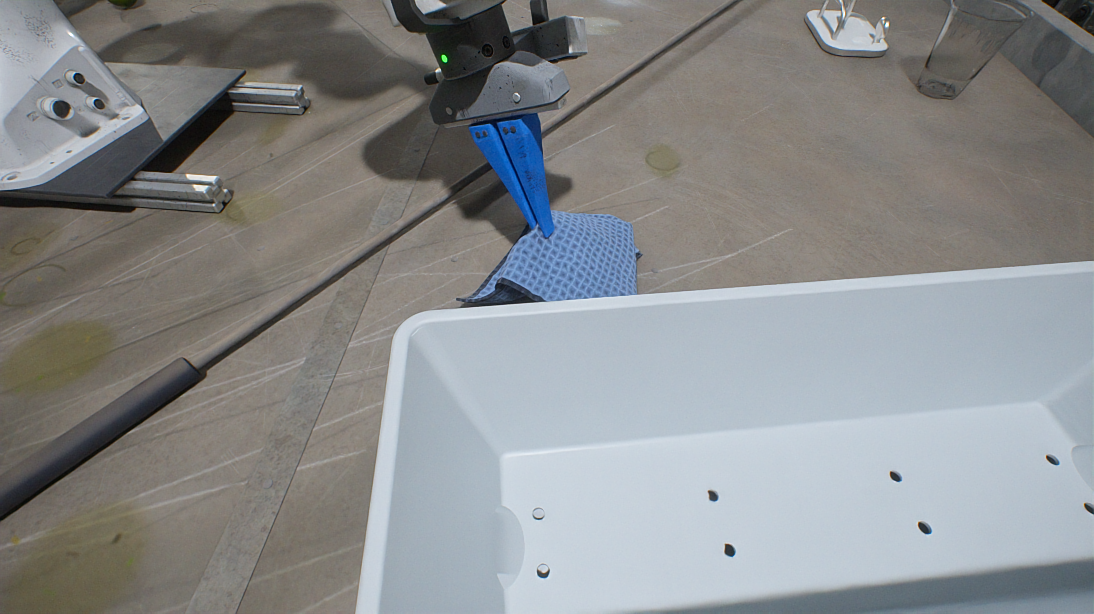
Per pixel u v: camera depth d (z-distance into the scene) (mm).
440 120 363
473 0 281
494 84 315
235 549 316
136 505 334
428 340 248
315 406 383
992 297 273
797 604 273
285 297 434
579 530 298
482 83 319
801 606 273
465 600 226
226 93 655
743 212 541
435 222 527
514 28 871
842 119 672
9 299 454
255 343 423
